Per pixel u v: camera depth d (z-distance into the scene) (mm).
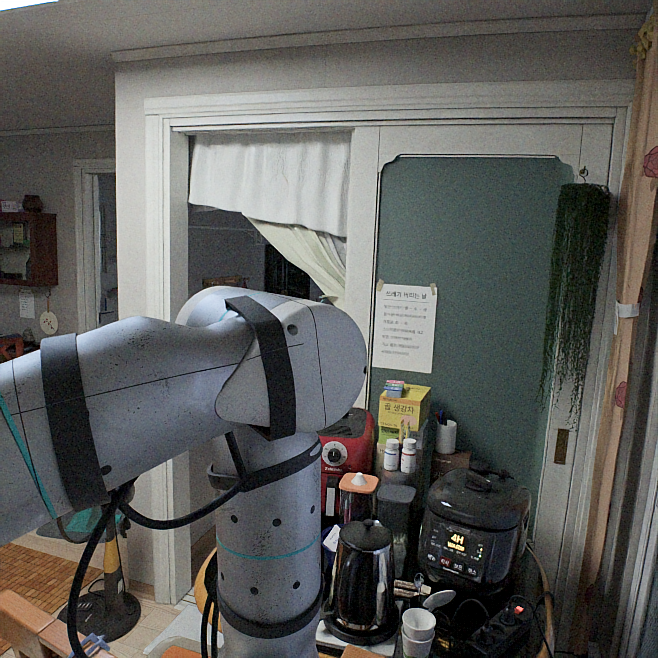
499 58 1600
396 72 1700
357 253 1852
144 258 2099
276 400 368
